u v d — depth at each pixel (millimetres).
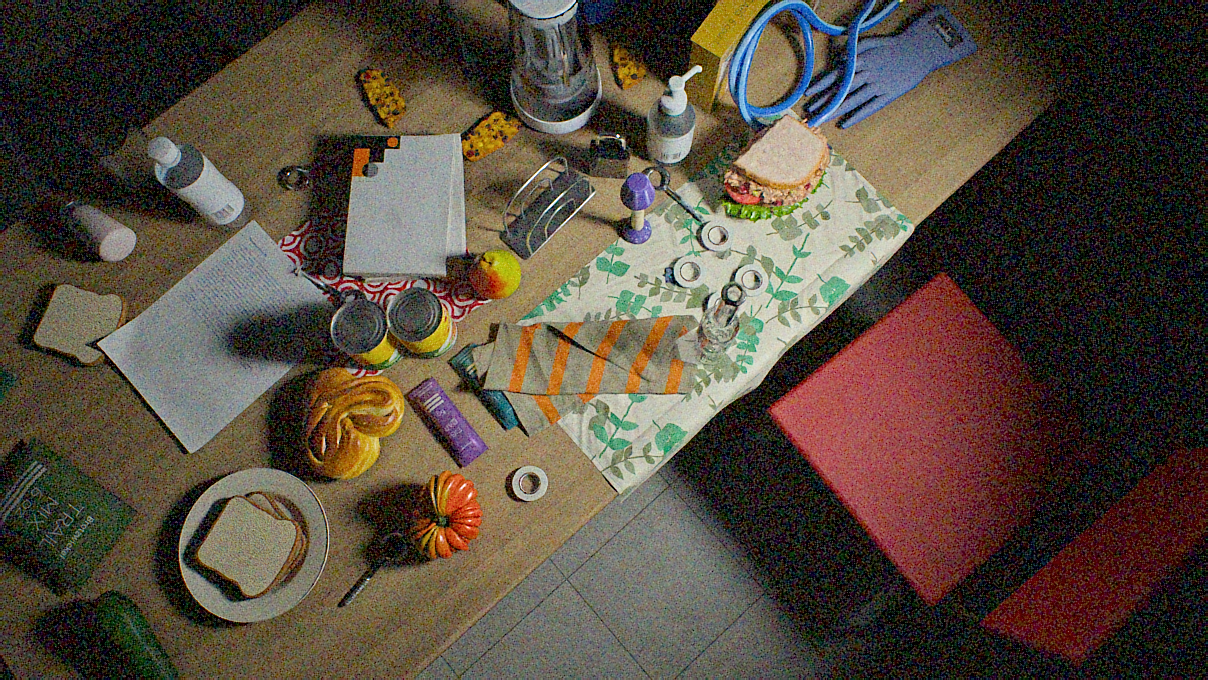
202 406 1188
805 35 1269
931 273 1998
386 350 1134
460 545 1094
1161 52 2126
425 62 1313
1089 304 1972
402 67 1311
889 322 1502
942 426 1456
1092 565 1152
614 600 1834
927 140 1265
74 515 1121
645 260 1227
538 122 1247
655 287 1217
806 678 1788
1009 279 1990
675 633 1815
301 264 1236
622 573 1847
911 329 1498
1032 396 1466
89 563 1126
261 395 1191
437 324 1106
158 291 1231
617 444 1164
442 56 1315
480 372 1173
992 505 1423
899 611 1549
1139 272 1988
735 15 1152
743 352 1190
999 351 1486
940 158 1257
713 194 1250
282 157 1279
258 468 1144
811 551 1850
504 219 1187
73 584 1120
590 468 1157
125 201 1267
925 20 1287
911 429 1456
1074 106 2094
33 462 1146
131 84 1648
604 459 1159
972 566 1400
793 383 1941
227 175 1274
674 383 1177
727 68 1208
